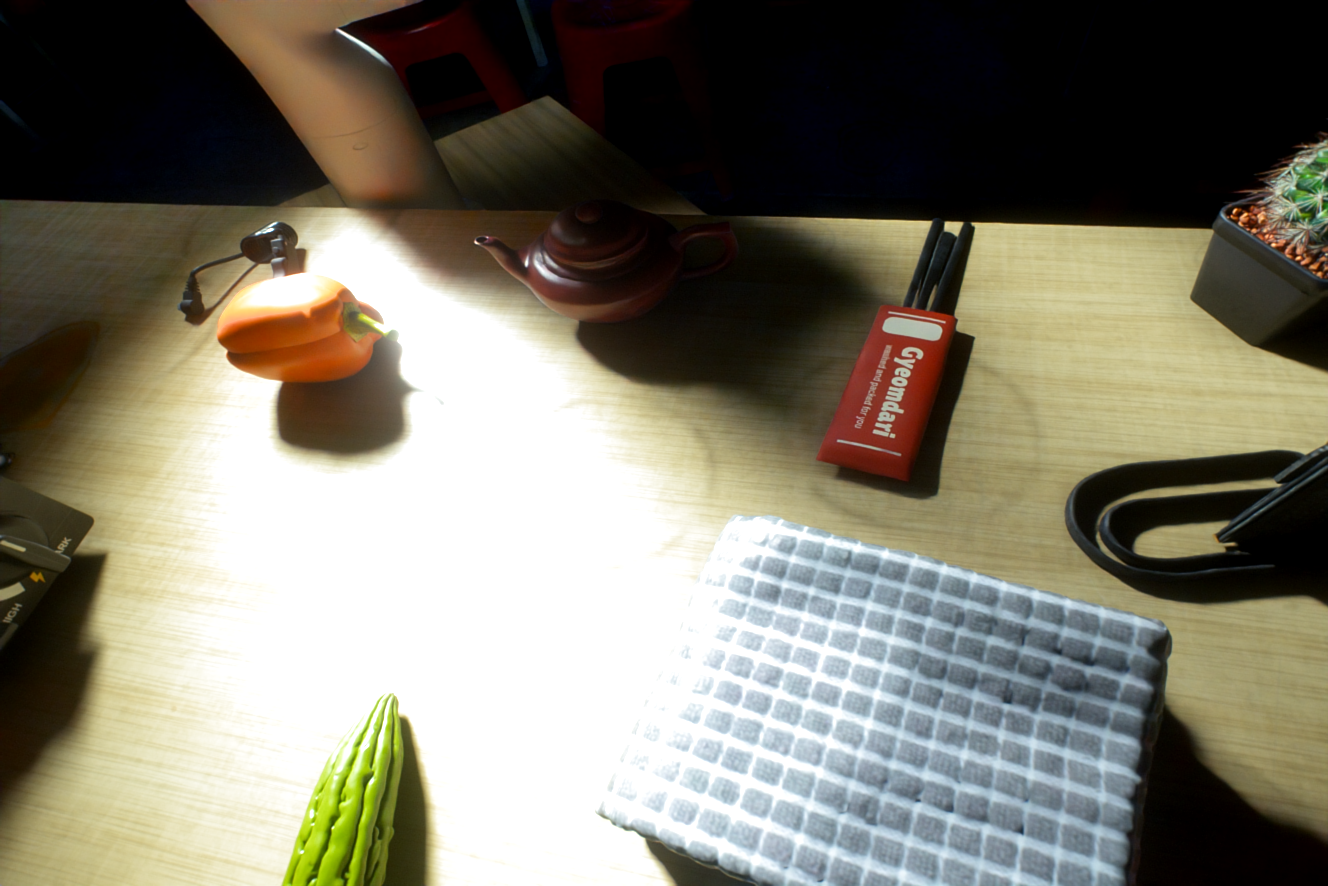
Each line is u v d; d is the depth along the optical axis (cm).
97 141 227.6
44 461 46.7
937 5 212.0
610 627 35.2
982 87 184.1
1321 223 33.3
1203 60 118.7
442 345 48.4
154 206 63.5
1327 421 36.8
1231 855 26.8
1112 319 42.5
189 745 34.3
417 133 58.7
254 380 48.7
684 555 37.0
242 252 53.0
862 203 162.8
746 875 22.8
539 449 42.2
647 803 24.5
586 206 41.5
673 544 37.4
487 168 76.4
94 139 228.7
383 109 54.9
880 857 22.9
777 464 39.5
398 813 31.3
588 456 41.4
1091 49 160.2
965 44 197.4
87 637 38.5
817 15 217.5
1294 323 37.6
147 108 237.1
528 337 47.8
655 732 26.1
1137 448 37.3
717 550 30.4
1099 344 41.6
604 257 41.7
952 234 48.2
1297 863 26.5
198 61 254.0
